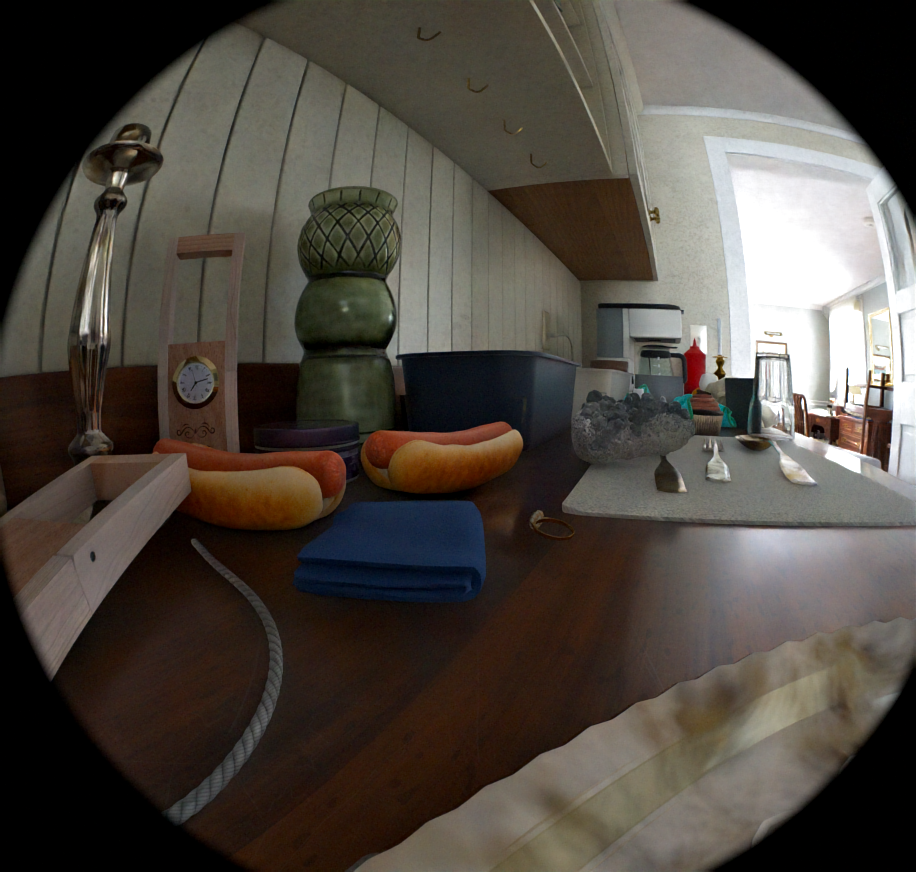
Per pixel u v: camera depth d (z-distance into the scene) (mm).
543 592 140
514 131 589
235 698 75
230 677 82
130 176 155
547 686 90
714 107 1302
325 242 350
